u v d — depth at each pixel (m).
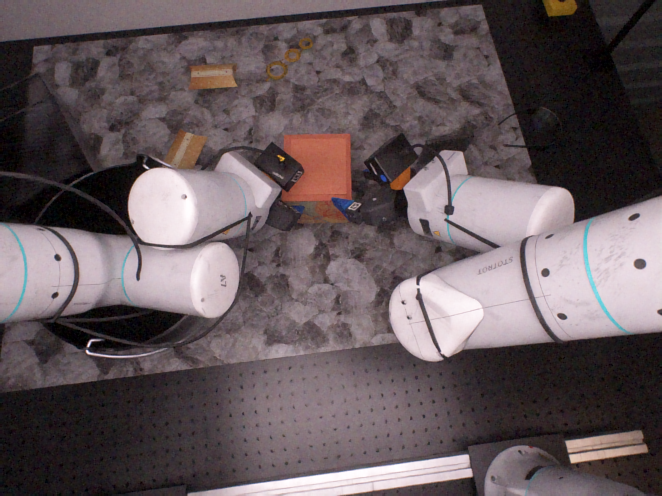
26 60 1.119
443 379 0.873
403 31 1.153
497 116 1.070
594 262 0.333
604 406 0.858
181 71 1.109
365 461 0.825
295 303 0.920
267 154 0.620
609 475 0.819
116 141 1.043
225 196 0.545
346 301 0.921
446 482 0.814
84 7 1.074
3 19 1.078
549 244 0.375
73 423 0.844
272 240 0.964
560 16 1.134
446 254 0.956
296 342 0.894
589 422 0.848
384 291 0.929
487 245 0.529
